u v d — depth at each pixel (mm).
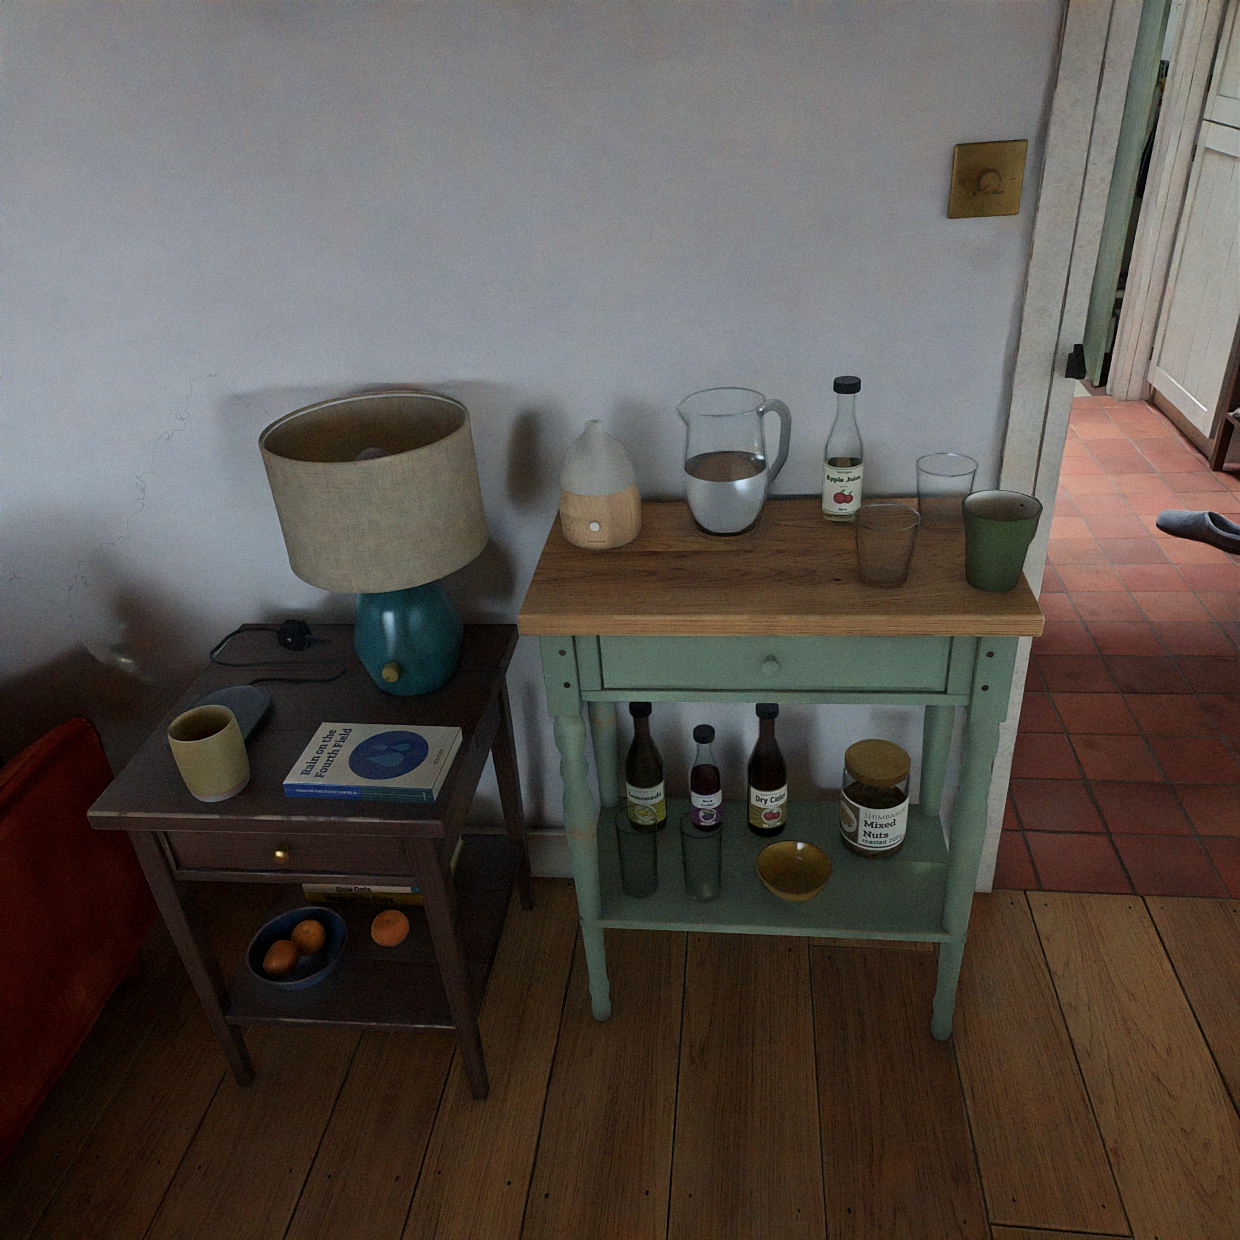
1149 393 3935
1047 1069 1577
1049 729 2278
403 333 1475
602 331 1440
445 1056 1665
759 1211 1422
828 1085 1576
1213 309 3371
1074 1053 1605
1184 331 3592
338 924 1627
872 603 1241
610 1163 1493
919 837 1680
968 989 1708
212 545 1697
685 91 1275
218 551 1702
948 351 1402
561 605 1288
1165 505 3180
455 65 1289
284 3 1277
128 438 1612
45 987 1522
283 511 1311
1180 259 3622
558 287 1415
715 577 1323
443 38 1276
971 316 1375
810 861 1613
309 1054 1686
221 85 1334
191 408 1573
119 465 1639
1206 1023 1629
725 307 1404
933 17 1208
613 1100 1577
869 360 1420
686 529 1450
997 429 1450
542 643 1312
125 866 1719
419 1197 1471
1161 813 2032
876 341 1405
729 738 1786
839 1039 1643
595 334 1443
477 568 1663
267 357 1517
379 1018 1531
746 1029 1669
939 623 1210
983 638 1237
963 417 1447
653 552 1396
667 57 1259
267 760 1383
